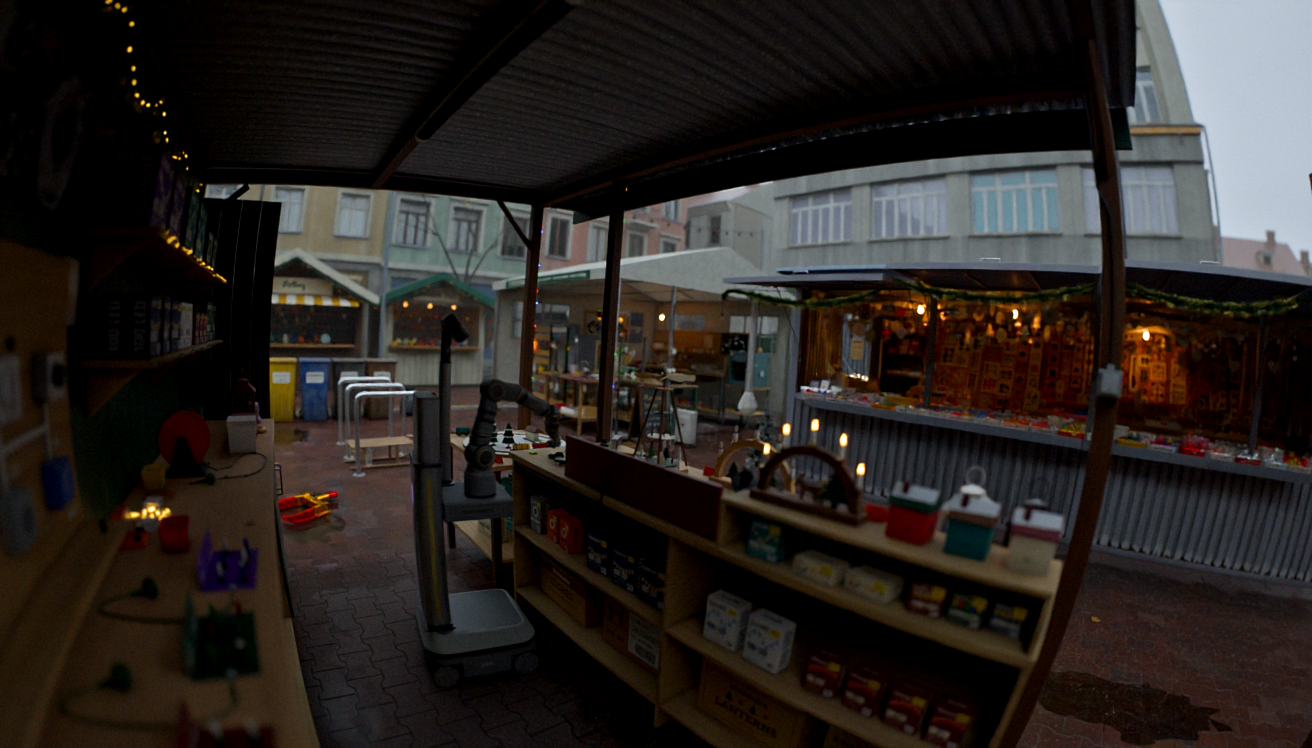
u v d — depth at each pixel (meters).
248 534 0.967
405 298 10.382
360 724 1.362
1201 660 1.360
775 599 1.811
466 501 1.813
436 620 1.747
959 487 4.096
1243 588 1.832
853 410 4.658
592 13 1.206
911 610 1.001
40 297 0.415
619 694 1.823
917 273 3.704
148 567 0.669
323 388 6.377
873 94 1.617
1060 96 1.074
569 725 1.601
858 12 1.095
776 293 8.270
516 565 2.416
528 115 1.972
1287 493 1.731
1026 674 0.760
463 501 1.808
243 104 1.363
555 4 0.954
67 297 0.529
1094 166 1.008
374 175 2.481
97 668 0.351
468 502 1.812
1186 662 1.404
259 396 2.260
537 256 3.363
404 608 2.241
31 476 0.377
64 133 0.397
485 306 11.752
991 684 1.153
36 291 0.398
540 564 2.425
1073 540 1.089
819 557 1.227
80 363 0.645
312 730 1.141
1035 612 0.899
